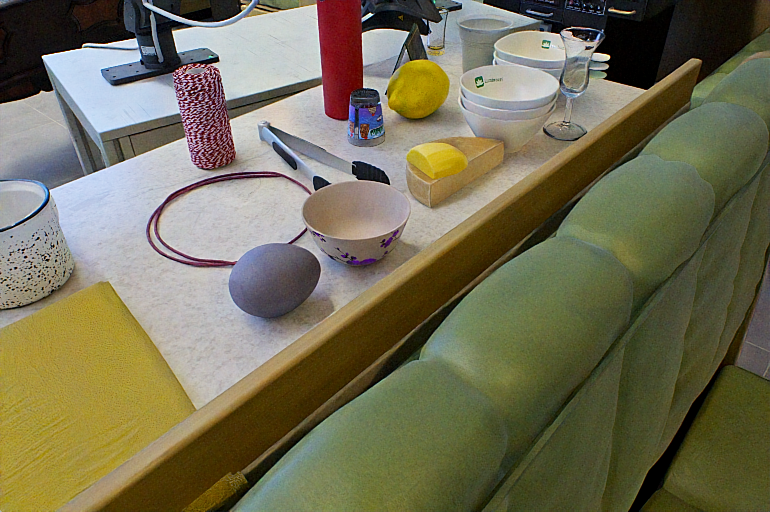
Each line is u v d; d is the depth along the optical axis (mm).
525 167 684
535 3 2133
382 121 728
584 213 476
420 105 757
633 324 430
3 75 2070
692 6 2865
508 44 844
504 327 368
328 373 401
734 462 837
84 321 470
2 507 349
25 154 2567
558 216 614
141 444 378
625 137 676
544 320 373
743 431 877
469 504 314
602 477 524
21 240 471
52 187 2335
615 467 565
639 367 510
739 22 2765
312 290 483
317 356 383
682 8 2898
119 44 1196
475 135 713
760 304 1733
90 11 2294
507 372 348
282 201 632
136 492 308
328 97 781
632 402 526
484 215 496
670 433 766
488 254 520
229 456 355
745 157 575
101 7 2334
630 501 652
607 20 1996
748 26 2748
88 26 2316
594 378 391
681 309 537
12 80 2090
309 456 297
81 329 463
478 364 351
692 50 2954
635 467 605
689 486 818
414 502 285
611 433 519
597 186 510
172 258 547
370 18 975
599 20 2008
